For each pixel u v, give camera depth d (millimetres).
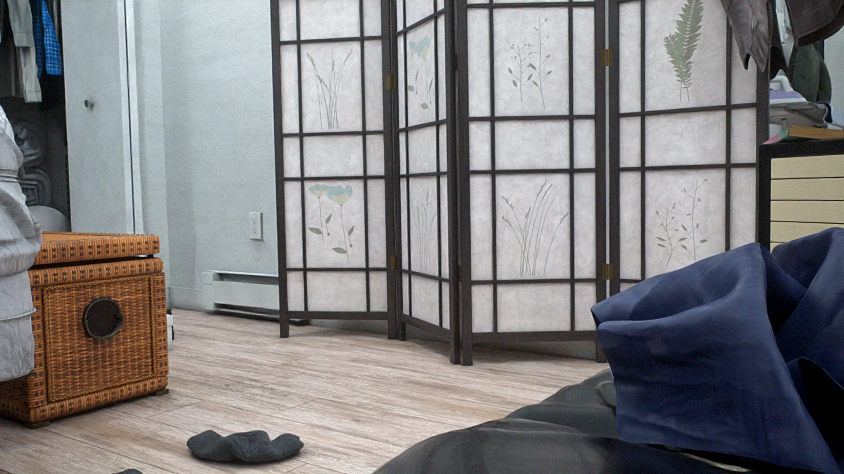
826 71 4682
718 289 368
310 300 2728
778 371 314
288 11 2675
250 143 3174
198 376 2183
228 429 1685
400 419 1735
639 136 2167
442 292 2345
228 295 3202
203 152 3360
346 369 2235
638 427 373
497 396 1912
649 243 2169
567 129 2222
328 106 2672
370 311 2692
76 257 1783
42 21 3260
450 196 2246
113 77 3056
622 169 2196
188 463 1476
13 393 1759
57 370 1755
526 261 2245
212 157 3325
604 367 2199
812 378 339
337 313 2704
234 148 3236
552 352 2382
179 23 3405
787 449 305
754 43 1802
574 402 433
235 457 1463
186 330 2931
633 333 365
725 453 338
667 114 2116
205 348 2580
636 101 2166
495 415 1752
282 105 2700
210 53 3291
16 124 3548
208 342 2684
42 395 1722
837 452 327
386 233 2654
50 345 1741
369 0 2623
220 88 3266
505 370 2186
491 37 2198
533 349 2421
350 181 2675
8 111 3671
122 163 3060
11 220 1386
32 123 3652
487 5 2193
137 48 3399
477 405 1836
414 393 1956
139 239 1921
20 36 3163
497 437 365
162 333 1981
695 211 2087
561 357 2340
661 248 2149
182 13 3388
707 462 349
